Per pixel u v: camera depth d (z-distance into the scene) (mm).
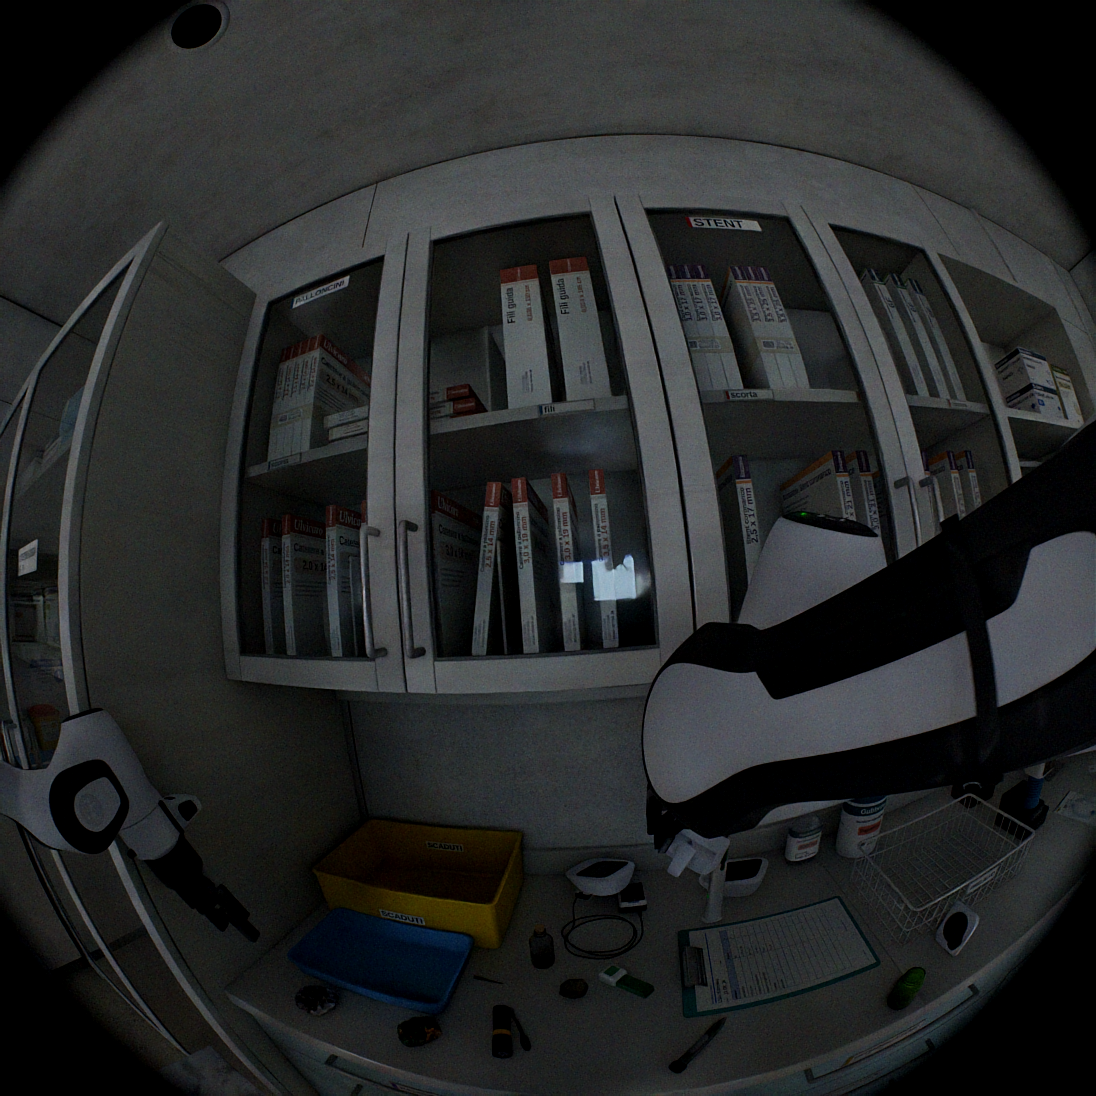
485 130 969
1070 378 384
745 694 133
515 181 1022
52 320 961
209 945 330
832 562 204
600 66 693
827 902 475
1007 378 514
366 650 503
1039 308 397
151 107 371
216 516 607
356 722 942
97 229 702
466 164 1066
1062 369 390
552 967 494
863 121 606
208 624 568
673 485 498
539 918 647
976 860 331
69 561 313
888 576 85
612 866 718
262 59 433
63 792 176
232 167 818
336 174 1040
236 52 358
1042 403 419
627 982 422
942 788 637
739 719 132
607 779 837
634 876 727
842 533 202
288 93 610
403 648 536
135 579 427
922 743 61
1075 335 543
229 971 332
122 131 379
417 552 543
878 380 456
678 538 492
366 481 570
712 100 766
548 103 860
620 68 694
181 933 295
